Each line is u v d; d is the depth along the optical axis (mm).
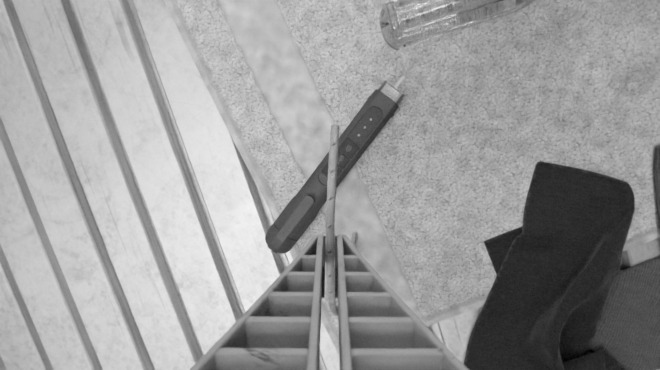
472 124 306
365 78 310
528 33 292
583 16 286
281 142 324
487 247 316
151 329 367
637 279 308
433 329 349
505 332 328
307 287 149
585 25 287
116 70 336
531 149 303
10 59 346
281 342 121
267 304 133
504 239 314
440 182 314
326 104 316
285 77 317
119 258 360
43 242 370
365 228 326
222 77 322
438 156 312
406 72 306
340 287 138
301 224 310
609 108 293
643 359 312
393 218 323
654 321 310
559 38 290
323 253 167
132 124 341
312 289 149
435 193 316
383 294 134
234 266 349
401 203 320
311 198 300
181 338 365
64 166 355
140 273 360
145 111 338
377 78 309
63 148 359
